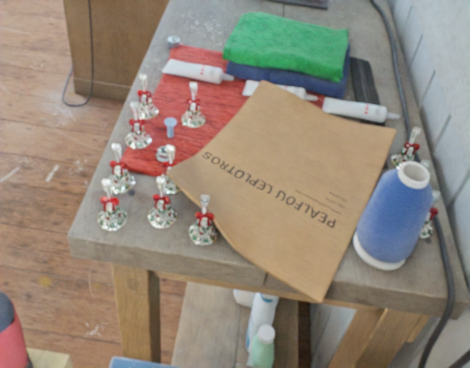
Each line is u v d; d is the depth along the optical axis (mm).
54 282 1481
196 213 504
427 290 509
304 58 718
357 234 527
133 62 1997
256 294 1104
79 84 2095
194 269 523
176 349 1139
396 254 501
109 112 2072
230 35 773
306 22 898
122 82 2069
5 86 2123
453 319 528
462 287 516
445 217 586
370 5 977
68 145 1905
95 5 1848
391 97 754
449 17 716
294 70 725
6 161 1811
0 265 1504
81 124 2000
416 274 522
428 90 762
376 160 618
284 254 518
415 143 680
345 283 508
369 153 628
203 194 534
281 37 783
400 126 704
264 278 520
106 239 512
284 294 627
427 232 559
